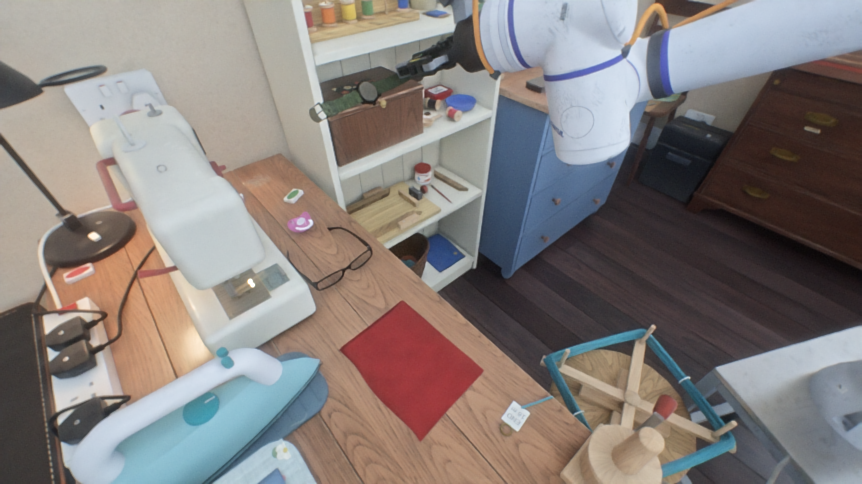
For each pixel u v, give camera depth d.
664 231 1.947
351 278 0.724
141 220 0.847
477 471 0.487
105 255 0.759
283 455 0.433
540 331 1.509
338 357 0.603
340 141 0.910
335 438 0.516
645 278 1.714
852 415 0.693
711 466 1.160
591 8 0.395
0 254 0.794
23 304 0.834
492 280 1.703
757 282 1.699
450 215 1.681
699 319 1.553
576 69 0.439
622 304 1.608
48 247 0.755
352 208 1.294
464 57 0.521
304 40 0.700
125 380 0.575
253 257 0.514
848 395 0.688
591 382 0.857
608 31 0.404
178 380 0.419
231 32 0.852
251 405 0.483
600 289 1.667
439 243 1.746
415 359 0.598
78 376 0.543
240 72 0.908
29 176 0.684
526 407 0.546
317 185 1.034
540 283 1.691
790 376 0.778
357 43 0.785
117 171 0.565
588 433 0.521
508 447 0.508
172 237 0.426
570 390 0.903
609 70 0.437
